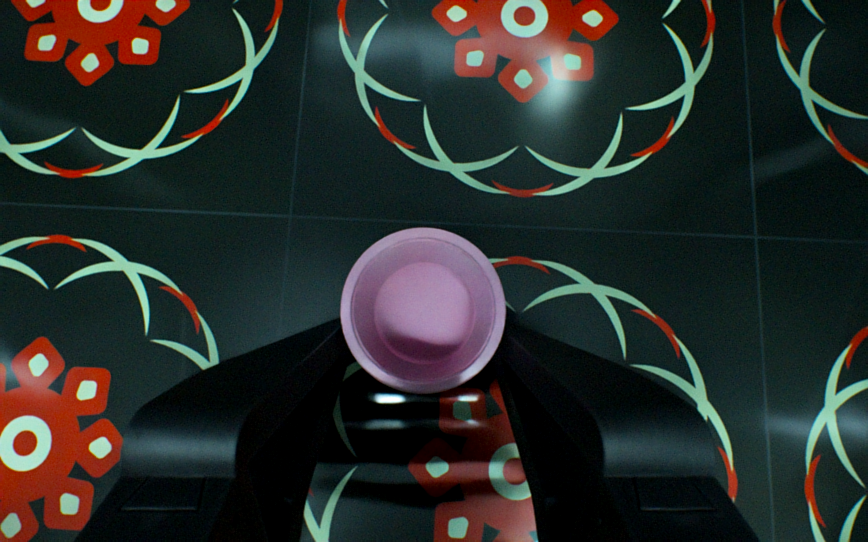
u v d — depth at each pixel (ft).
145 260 0.558
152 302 0.550
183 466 0.221
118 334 0.545
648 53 0.588
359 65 0.592
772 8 0.594
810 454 0.513
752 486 0.509
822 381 0.524
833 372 0.525
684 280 0.544
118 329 0.546
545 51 0.590
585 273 0.547
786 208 0.555
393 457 0.519
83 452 0.525
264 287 0.551
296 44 0.597
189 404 0.237
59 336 0.546
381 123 0.579
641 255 0.549
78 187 0.573
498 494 0.512
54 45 0.603
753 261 0.546
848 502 0.505
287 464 0.331
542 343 0.357
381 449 0.521
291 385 0.293
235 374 0.282
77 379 0.538
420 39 0.596
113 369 0.539
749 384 0.525
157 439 0.222
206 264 0.556
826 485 0.508
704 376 0.527
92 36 0.604
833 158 0.563
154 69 0.595
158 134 0.582
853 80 0.578
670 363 0.530
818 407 0.520
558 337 0.536
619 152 0.569
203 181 0.572
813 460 0.512
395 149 0.574
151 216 0.566
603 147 0.570
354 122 0.580
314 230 0.560
